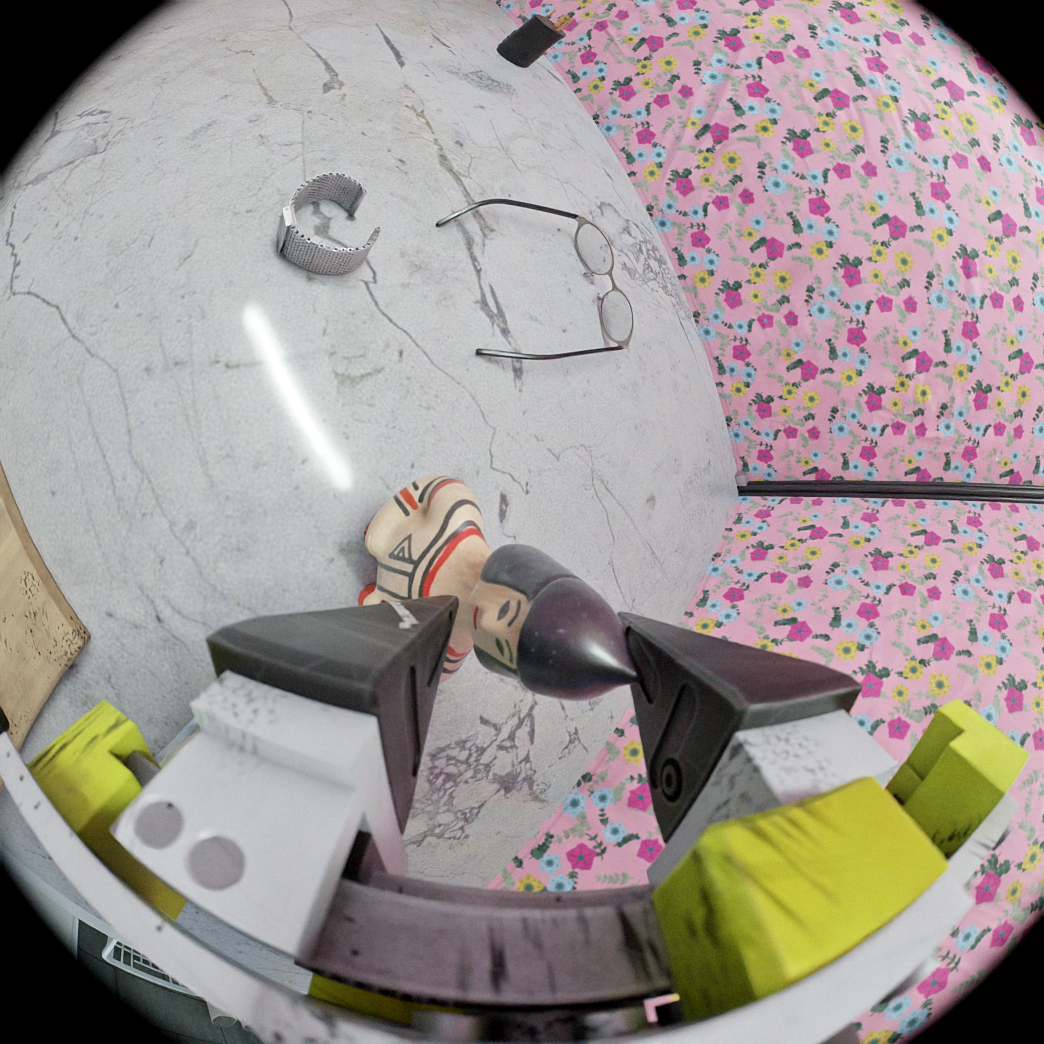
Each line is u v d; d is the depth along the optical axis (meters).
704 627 0.387
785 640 0.314
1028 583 0.135
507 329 0.225
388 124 0.138
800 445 0.445
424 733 0.057
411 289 0.176
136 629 0.088
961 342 0.192
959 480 0.273
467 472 0.211
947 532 0.262
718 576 0.440
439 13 0.113
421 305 0.182
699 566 0.444
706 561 0.460
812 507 0.443
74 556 0.065
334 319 0.149
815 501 0.449
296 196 0.103
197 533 0.113
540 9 0.150
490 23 0.158
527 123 0.221
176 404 0.101
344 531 0.163
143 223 0.060
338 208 0.136
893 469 0.352
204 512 0.115
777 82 0.133
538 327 0.243
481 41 0.161
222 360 0.114
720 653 0.058
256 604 0.132
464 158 0.184
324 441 0.154
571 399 0.269
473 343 0.208
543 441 0.251
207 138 0.062
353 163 0.133
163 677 0.095
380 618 0.059
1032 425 0.144
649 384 0.347
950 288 0.167
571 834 0.248
